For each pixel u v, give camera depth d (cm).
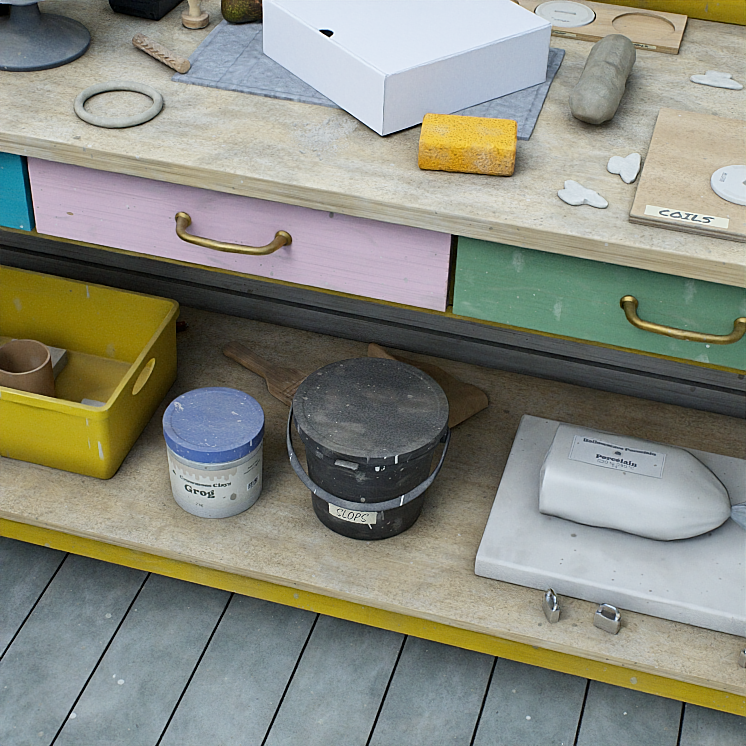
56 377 239.5
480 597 204.3
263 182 162.1
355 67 168.6
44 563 234.1
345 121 172.7
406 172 163.7
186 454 207.3
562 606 203.4
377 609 206.8
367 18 176.1
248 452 209.1
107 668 217.5
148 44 183.5
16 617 224.9
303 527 214.2
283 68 182.3
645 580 202.4
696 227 154.7
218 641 222.3
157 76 180.4
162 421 232.3
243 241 171.8
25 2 171.4
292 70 180.7
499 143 161.5
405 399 208.1
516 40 174.1
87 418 213.1
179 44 187.7
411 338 249.1
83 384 238.3
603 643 198.2
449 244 163.6
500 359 246.3
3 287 241.2
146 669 217.5
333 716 211.7
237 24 192.0
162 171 165.2
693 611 199.2
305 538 212.4
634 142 170.8
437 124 164.5
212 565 209.0
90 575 232.4
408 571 207.8
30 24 182.6
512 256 162.2
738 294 156.8
